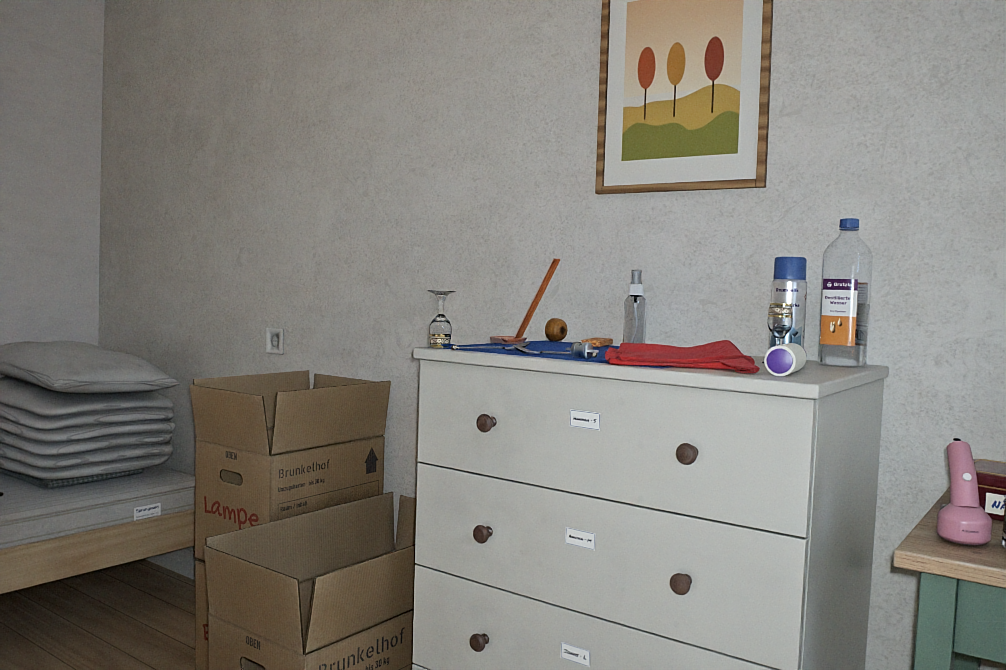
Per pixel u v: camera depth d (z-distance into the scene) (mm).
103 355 2662
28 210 3075
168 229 3011
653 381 1336
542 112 2042
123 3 3174
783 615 1229
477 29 2155
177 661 2301
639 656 1373
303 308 2578
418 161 2285
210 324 2868
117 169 3215
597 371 1397
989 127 1473
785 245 1697
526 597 1509
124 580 2902
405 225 2318
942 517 1128
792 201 1687
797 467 1214
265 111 2671
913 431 1560
